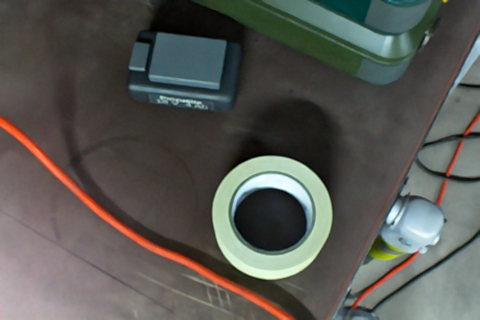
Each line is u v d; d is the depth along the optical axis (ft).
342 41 2.063
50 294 2.103
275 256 1.957
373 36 2.004
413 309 5.042
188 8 2.425
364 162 2.222
